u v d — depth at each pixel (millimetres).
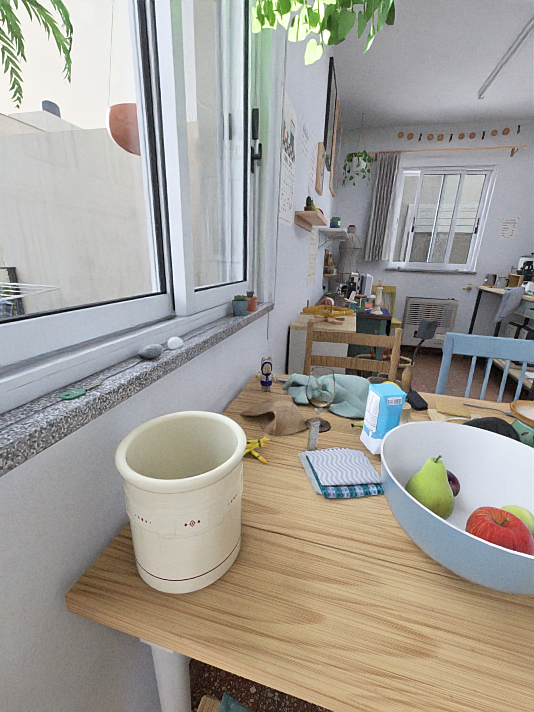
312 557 427
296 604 369
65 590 396
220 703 496
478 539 320
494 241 3439
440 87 2578
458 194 3425
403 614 362
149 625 343
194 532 347
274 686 315
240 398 890
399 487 390
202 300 749
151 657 630
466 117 3094
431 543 365
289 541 450
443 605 373
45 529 358
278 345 1474
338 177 3643
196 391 692
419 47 2103
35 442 300
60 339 434
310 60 686
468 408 880
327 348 1615
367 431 641
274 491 544
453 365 3566
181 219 623
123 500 488
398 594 384
